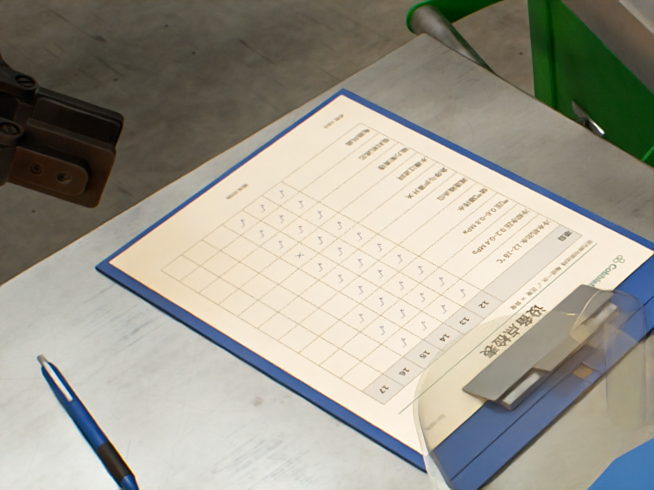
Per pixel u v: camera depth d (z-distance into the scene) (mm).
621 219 1236
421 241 1221
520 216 1235
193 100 2725
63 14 2890
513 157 1284
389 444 1100
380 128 1305
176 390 1140
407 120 1312
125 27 2859
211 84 2750
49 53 2820
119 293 1202
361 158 1283
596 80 1633
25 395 1141
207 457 1101
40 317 1189
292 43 2814
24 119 847
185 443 1109
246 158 1288
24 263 2490
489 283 1192
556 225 1228
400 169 1273
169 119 2696
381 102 1332
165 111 2709
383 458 1096
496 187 1257
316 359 1149
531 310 1173
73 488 1087
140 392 1140
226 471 1093
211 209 1250
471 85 1342
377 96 1337
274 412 1125
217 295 1192
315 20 2854
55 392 1135
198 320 1178
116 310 1191
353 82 1349
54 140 823
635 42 1531
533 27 1703
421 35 1386
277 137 1303
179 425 1120
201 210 1250
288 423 1118
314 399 1127
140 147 2653
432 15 1583
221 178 1274
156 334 1174
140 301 1196
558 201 1246
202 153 2639
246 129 2673
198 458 1101
